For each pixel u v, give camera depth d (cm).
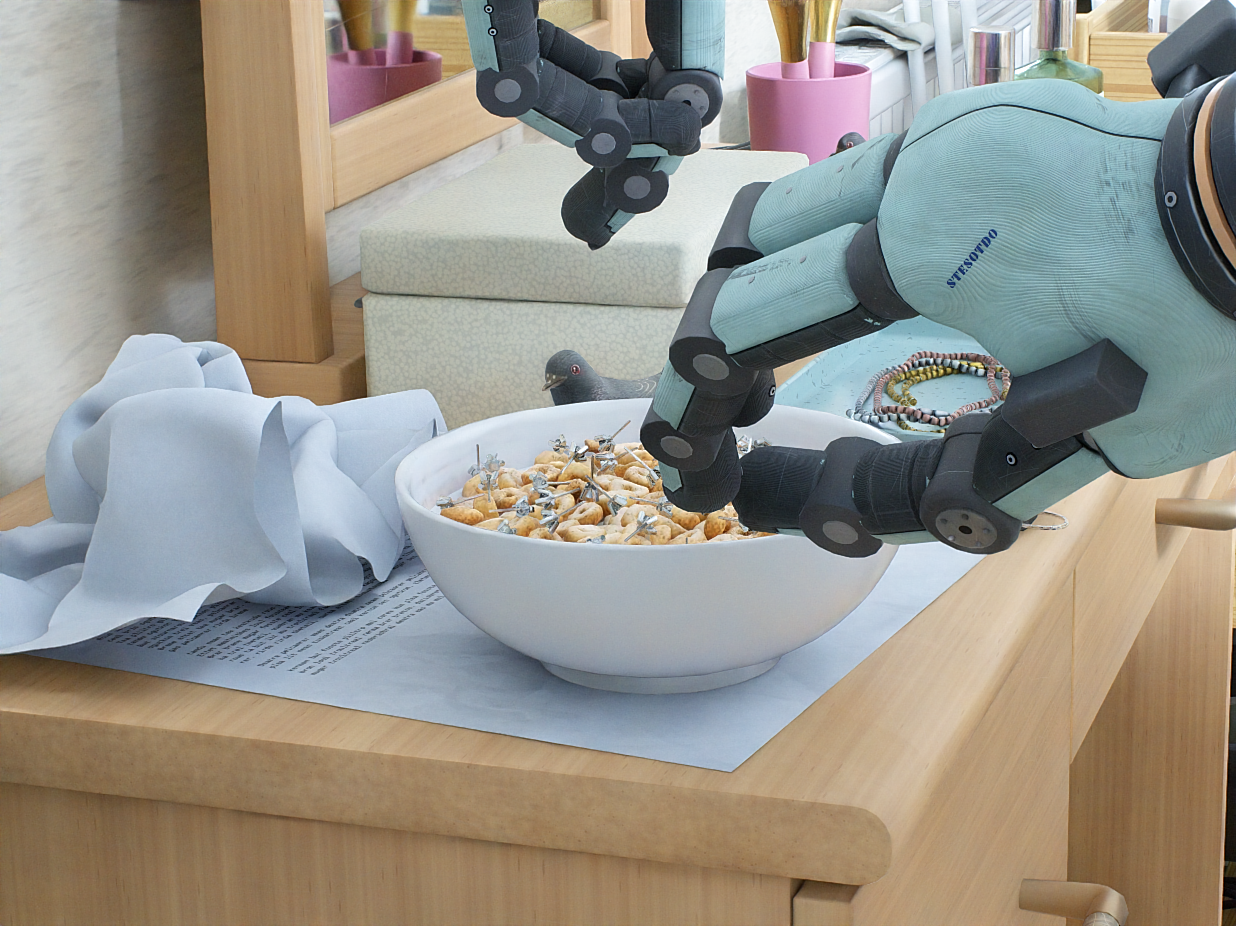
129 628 96.6
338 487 100.2
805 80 148.5
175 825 89.6
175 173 126.6
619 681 89.5
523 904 86.2
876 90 206.2
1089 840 184.0
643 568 83.9
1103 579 119.2
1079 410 66.2
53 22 116.0
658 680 89.3
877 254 67.8
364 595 99.3
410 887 87.4
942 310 67.2
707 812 82.7
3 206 113.4
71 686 91.6
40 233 116.2
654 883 84.6
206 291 130.1
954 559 101.5
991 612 96.3
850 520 79.1
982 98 66.5
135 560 94.3
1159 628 178.6
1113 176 64.9
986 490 75.6
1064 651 111.7
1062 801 113.7
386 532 101.2
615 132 106.5
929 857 91.3
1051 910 106.1
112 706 89.8
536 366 116.1
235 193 120.1
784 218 72.8
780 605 85.6
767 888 83.4
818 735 86.1
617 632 85.4
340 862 88.0
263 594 96.5
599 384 104.1
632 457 96.0
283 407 102.6
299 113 118.3
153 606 94.4
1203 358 65.9
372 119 128.0
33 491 112.3
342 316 129.2
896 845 81.4
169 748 88.2
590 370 103.9
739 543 83.9
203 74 128.4
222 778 87.8
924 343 129.7
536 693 89.9
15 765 90.2
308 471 99.9
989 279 66.4
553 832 84.5
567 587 84.7
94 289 120.6
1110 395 65.4
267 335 121.4
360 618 97.0
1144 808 182.2
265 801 87.5
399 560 102.8
